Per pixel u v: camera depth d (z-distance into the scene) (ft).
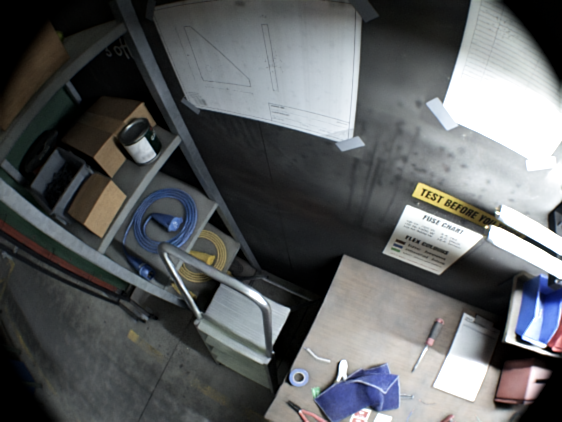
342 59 1.181
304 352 2.793
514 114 0.871
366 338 2.787
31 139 2.479
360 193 2.106
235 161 2.585
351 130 1.588
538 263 0.903
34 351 5.507
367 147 1.648
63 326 5.943
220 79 1.679
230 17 1.187
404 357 2.619
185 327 5.854
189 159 2.739
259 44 1.302
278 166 2.331
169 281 3.075
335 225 2.761
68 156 2.084
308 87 1.446
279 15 1.085
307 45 1.193
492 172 1.233
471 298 2.650
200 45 1.454
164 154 2.305
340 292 3.067
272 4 1.036
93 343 5.707
